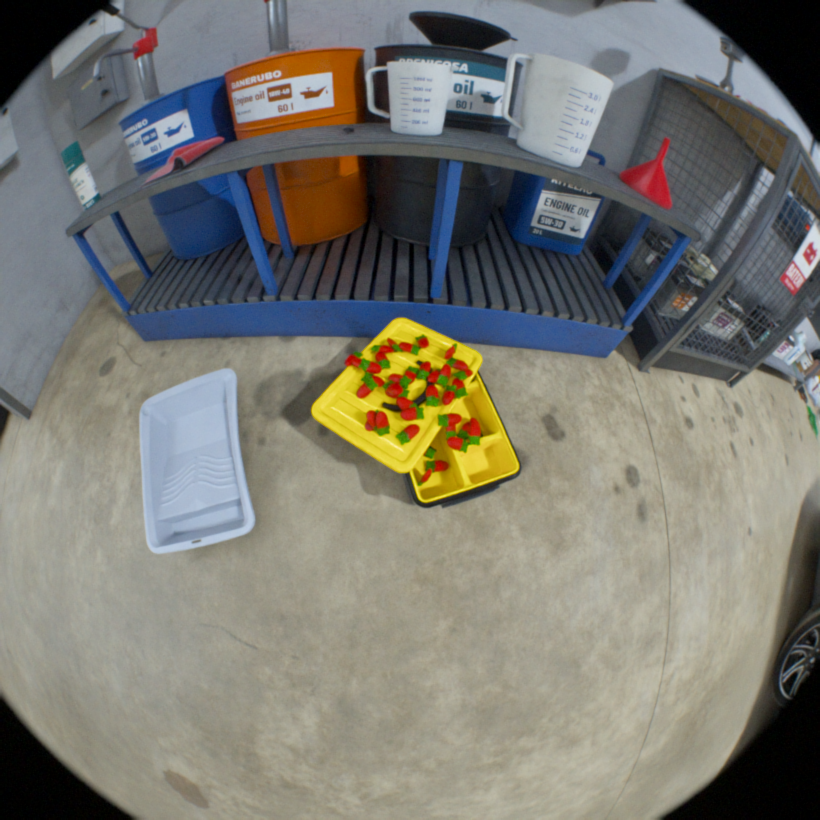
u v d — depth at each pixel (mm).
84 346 883
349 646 506
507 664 481
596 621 512
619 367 875
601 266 1092
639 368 871
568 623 518
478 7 303
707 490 654
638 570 563
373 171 946
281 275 776
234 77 356
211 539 528
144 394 776
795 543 430
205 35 292
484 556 609
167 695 359
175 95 344
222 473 642
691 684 317
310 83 412
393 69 300
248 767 282
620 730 309
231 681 428
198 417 745
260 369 826
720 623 407
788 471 640
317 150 401
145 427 645
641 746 236
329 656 491
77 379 799
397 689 457
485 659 491
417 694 451
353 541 622
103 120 413
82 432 695
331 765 328
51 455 635
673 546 582
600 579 565
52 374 810
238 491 608
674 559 562
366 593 567
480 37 283
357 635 520
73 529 533
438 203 653
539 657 482
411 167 635
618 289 994
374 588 573
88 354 860
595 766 245
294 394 790
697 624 437
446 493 539
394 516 651
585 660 462
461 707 430
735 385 885
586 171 415
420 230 804
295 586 565
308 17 344
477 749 359
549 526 638
